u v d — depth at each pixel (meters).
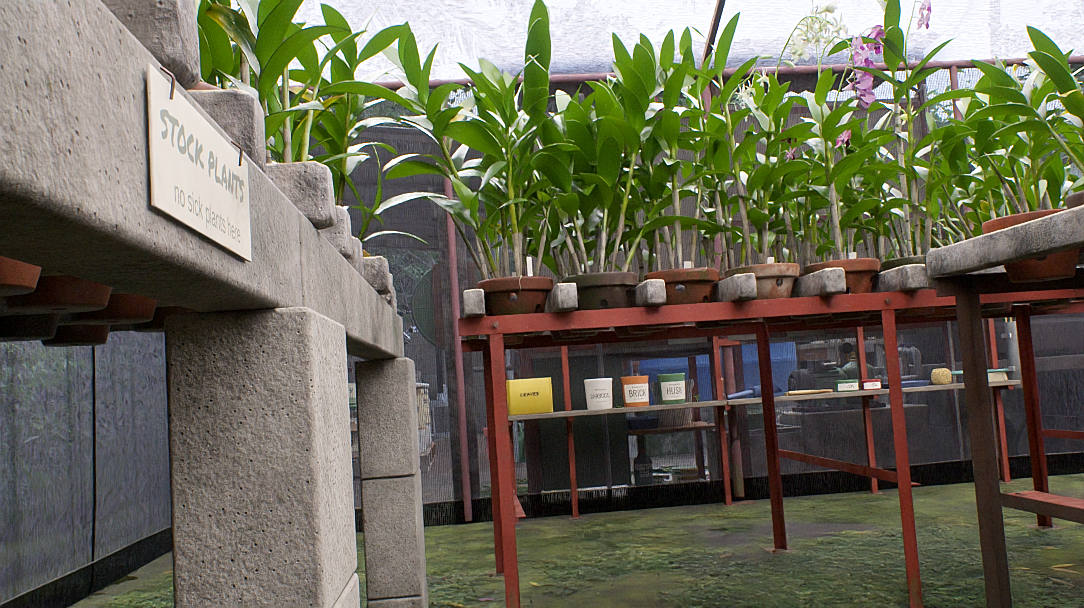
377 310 1.363
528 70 2.172
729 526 3.440
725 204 2.499
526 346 2.970
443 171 2.249
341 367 0.784
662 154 4.330
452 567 3.030
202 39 1.050
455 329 4.041
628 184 2.170
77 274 0.427
